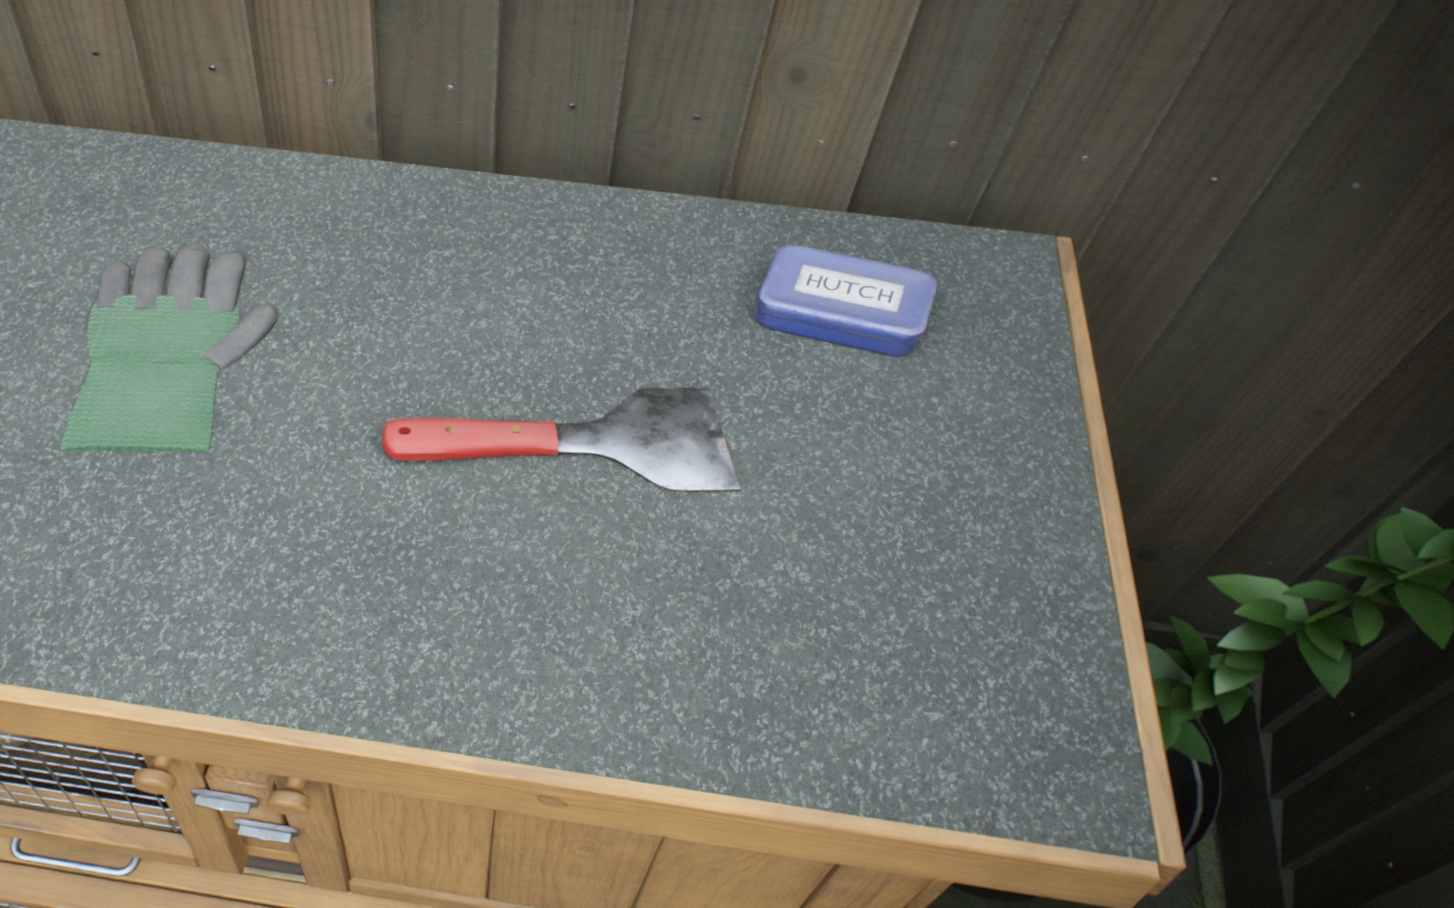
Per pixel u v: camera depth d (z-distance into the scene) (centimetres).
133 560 86.7
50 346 100.8
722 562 87.6
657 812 76.4
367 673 81.0
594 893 107.5
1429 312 124.6
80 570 86.1
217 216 112.4
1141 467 151.2
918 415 97.5
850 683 81.2
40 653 81.6
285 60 123.2
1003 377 100.5
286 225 111.8
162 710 78.9
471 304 105.2
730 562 87.6
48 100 132.8
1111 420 146.5
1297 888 157.3
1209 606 173.2
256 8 119.1
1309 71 105.9
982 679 81.6
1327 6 101.3
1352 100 108.3
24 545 87.4
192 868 126.1
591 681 80.9
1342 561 107.8
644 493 91.6
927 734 78.8
